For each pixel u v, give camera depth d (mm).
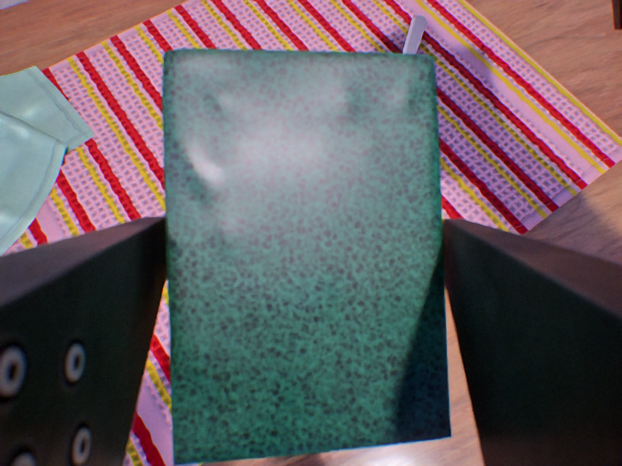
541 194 465
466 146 486
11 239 442
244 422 123
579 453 68
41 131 476
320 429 125
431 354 131
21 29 548
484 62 528
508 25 554
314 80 128
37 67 526
